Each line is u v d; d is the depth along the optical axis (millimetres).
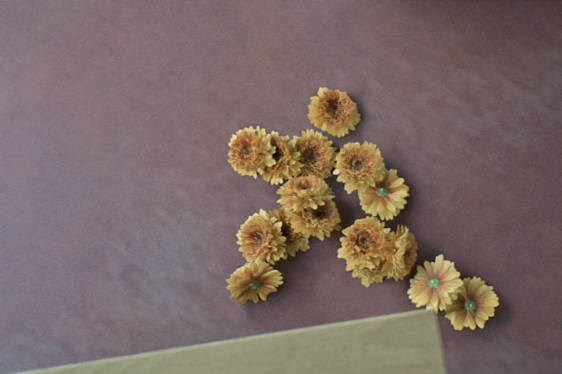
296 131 1825
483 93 1850
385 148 1823
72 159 1802
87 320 1746
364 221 1740
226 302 1759
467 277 1780
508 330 1763
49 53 1841
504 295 1775
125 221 1783
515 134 1836
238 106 1831
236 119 1826
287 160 1762
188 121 1823
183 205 1791
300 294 1765
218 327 1750
